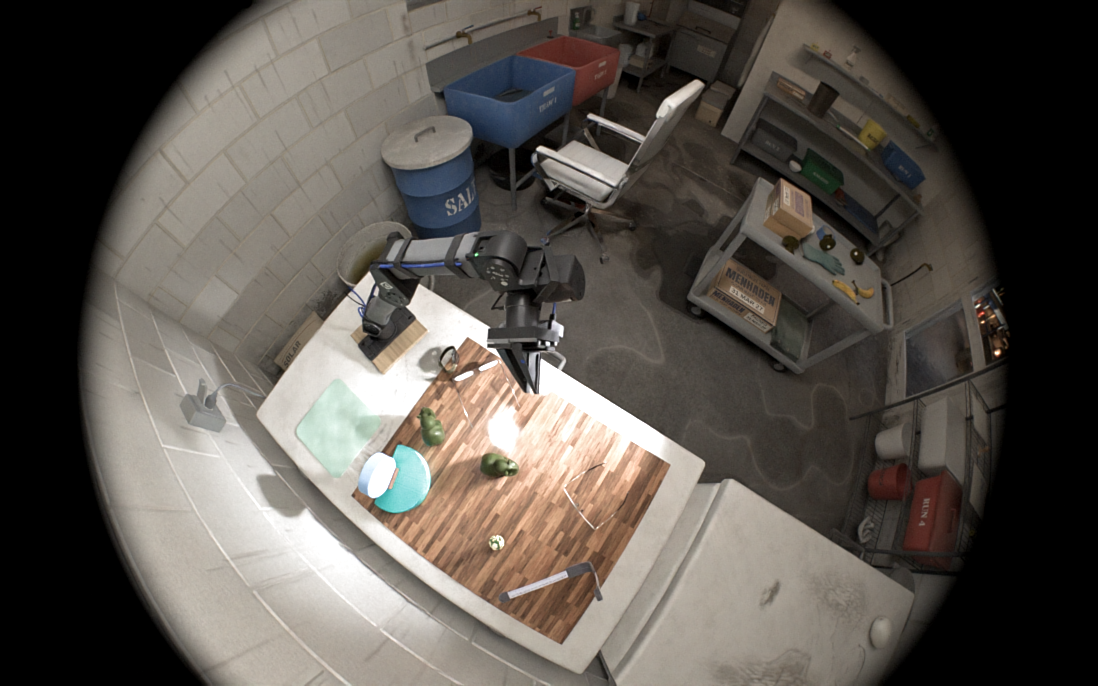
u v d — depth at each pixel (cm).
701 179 251.1
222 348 123.9
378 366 85.6
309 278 161.6
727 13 242.1
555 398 86.3
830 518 153.7
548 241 206.4
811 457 168.0
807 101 193.3
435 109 165.4
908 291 190.4
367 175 156.8
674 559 81.0
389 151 139.3
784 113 224.0
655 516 76.6
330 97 106.0
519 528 74.4
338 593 53.9
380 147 151.6
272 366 165.2
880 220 231.8
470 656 61.1
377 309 68.3
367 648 43.7
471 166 164.2
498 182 224.7
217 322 117.1
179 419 54.5
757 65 200.5
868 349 199.9
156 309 81.0
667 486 79.4
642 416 174.2
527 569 70.9
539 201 226.9
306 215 136.8
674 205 234.5
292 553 54.0
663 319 196.1
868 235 217.1
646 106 296.6
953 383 95.8
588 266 207.2
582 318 193.4
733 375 185.2
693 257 215.8
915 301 178.2
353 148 137.0
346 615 48.7
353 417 81.4
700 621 66.4
